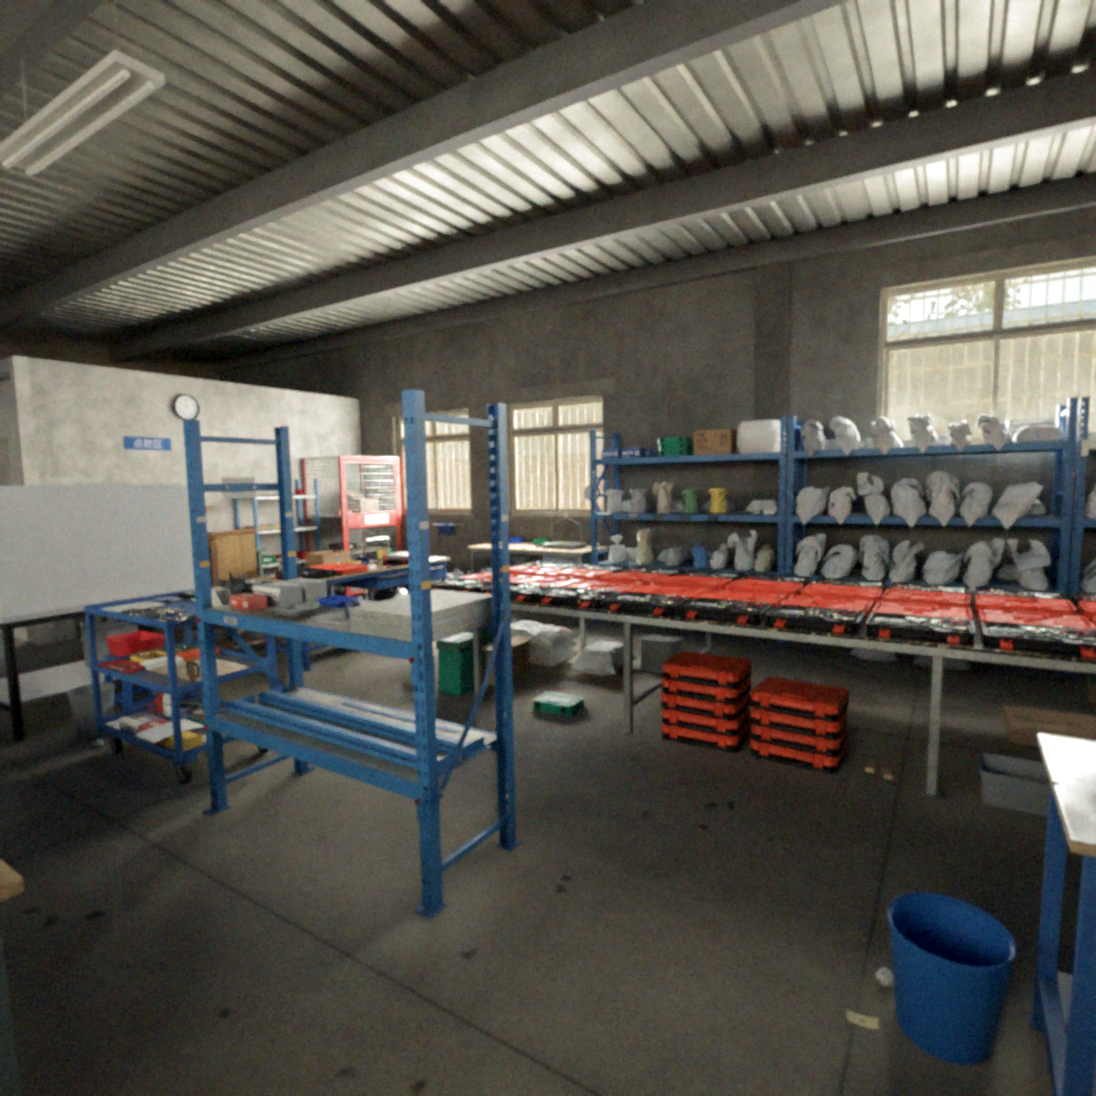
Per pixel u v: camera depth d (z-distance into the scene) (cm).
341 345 949.5
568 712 411.3
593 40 320.5
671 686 366.3
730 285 648.8
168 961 201.4
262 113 393.0
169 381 722.9
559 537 787.0
